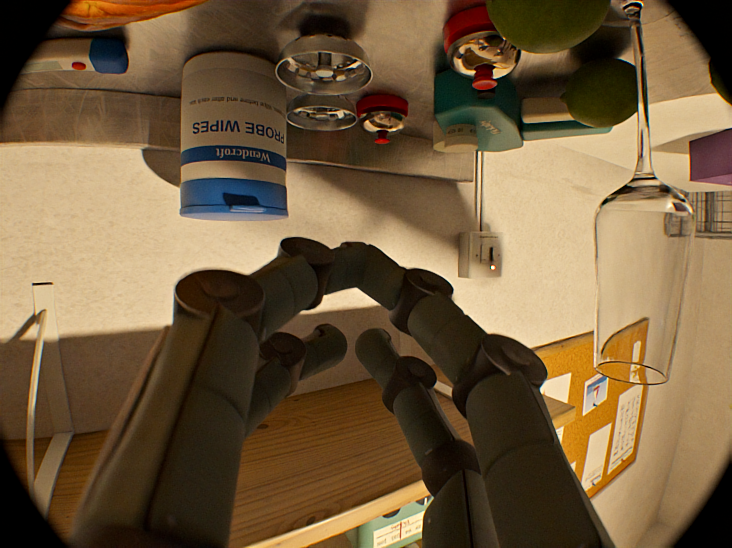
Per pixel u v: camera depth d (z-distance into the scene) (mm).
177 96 377
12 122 293
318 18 246
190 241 422
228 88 286
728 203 1401
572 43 173
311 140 465
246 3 224
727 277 1427
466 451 100
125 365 395
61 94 317
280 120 324
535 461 57
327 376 535
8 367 327
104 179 368
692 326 1506
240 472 327
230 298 68
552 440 60
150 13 164
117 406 392
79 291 365
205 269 74
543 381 77
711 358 1494
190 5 167
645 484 1407
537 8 154
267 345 114
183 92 300
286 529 258
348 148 494
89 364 374
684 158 686
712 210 1434
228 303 66
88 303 370
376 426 421
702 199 1462
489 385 75
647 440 1321
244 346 61
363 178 537
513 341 88
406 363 128
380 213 558
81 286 365
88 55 237
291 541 256
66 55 229
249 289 72
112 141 350
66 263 356
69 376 364
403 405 117
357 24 255
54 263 349
